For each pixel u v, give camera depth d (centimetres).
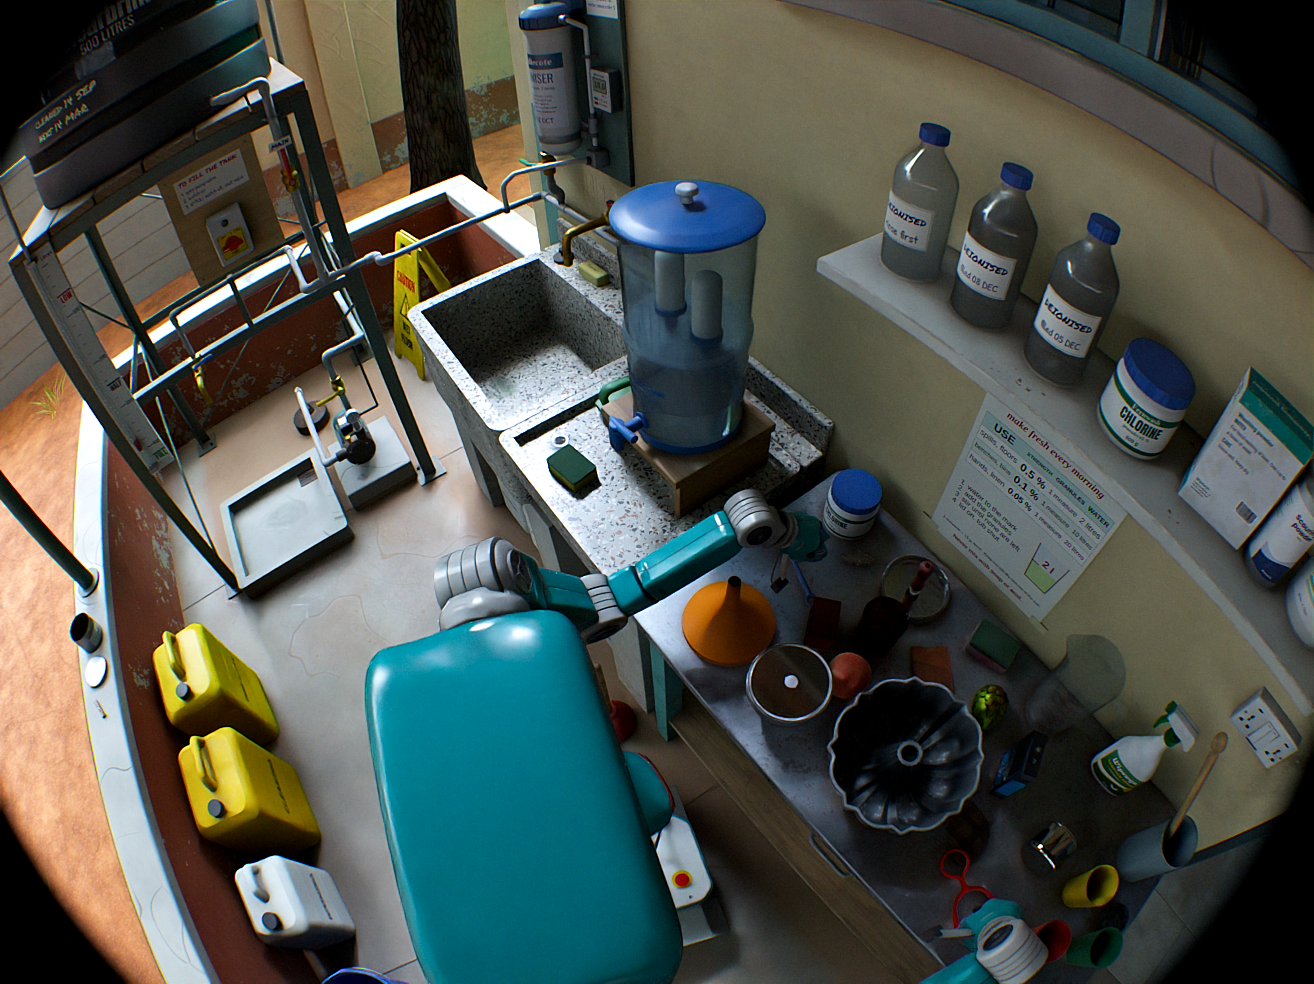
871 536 126.2
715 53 101.1
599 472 139.6
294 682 190.1
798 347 129.7
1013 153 67.0
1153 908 119.0
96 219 107.7
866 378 116.9
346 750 176.0
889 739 99.0
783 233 115.3
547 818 52.6
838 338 118.0
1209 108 39.4
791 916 142.9
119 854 96.2
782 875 150.9
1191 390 51.7
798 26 82.8
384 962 133.5
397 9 276.2
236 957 99.2
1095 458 59.0
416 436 227.6
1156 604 76.9
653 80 119.6
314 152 140.2
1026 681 103.6
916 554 122.9
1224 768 68.1
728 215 93.4
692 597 118.4
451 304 182.2
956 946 74.9
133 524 193.0
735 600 107.1
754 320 137.6
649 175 140.7
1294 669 39.3
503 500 233.4
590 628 99.9
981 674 105.8
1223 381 54.4
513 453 141.1
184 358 239.1
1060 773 91.2
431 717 58.6
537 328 207.0
